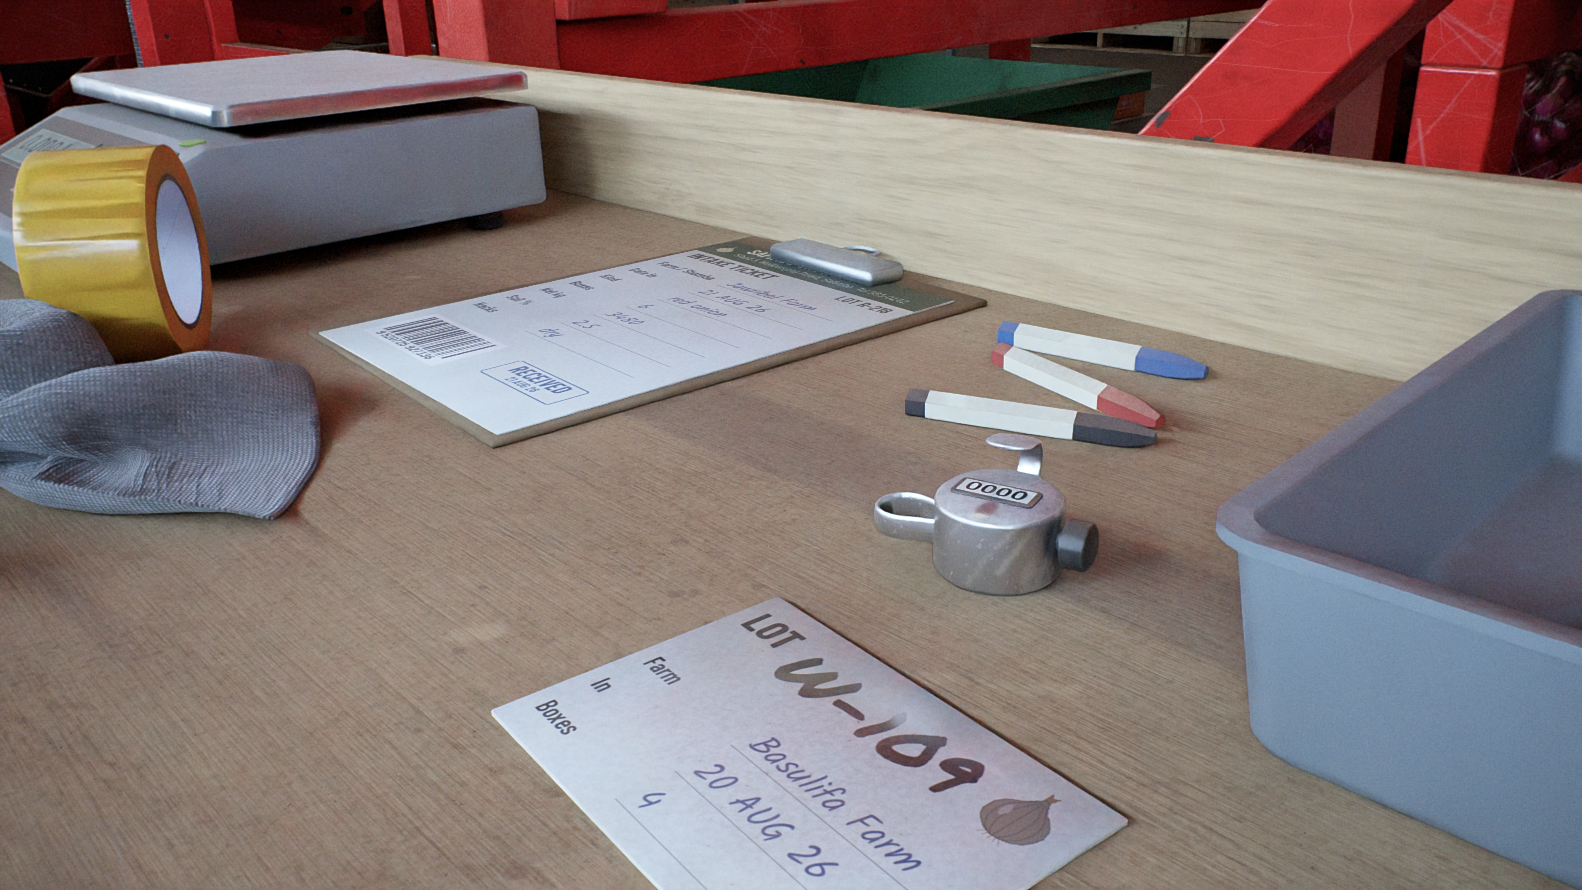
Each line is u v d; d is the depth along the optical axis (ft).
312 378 1.960
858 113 2.675
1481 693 0.943
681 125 3.118
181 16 6.642
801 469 1.742
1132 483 1.672
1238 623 1.339
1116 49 34.435
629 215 3.284
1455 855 1.005
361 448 1.855
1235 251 2.134
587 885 0.999
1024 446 1.413
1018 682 1.247
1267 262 2.098
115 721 1.225
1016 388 2.017
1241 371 2.063
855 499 1.648
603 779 1.111
